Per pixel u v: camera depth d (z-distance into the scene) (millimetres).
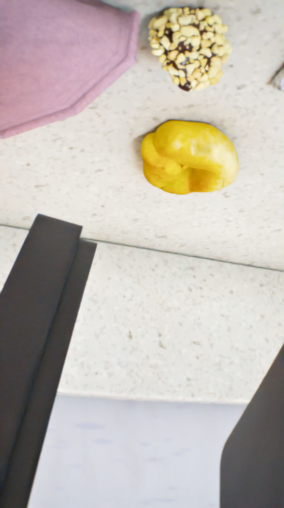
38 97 201
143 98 265
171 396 373
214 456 389
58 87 200
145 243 403
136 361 372
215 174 291
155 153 281
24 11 174
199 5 213
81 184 331
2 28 174
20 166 312
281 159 313
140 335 380
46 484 336
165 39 205
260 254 425
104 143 296
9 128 218
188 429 389
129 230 385
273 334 424
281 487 59
